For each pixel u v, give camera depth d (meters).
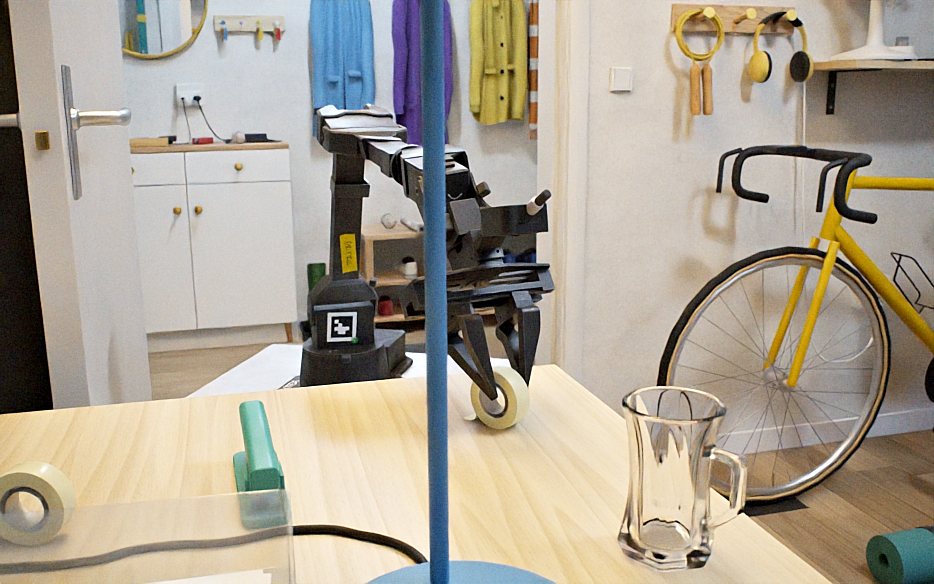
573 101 2.183
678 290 2.388
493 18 3.915
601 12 2.163
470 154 4.112
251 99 3.810
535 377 0.938
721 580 0.541
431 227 0.455
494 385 0.771
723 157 2.207
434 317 0.465
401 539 0.597
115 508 0.646
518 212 0.723
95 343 1.071
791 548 2.014
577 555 0.573
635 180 2.285
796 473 2.414
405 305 0.778
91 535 0.606
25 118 0.901
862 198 2.476
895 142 2.464
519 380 0.782
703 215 2.357
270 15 3.739
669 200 2.322
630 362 2.398
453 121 4.057
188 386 3.215
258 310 3.672
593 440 0.765
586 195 2.259
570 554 0.575
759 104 2.328
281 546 0.589
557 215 2.296
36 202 0.921
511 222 0.721
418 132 3.925
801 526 2.116
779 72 2.323
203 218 3.534
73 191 0.968
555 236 2.309
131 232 1.821
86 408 0.858
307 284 4.050
